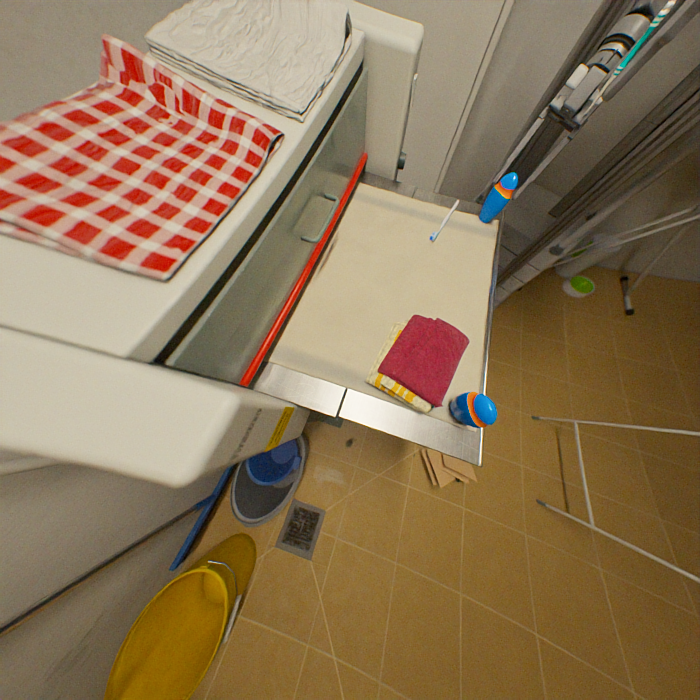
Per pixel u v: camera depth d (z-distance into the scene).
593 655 0.908
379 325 0.423
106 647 0.700
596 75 0.382
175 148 0.265
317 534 0.945
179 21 0.344
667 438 1.236
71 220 0.210
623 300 1.586
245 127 0.277
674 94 0.508
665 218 1.195
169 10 0.386
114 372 0.167
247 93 0.321
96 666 0.697
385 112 0.499
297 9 0.381
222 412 0.163
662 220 1.201
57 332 0.181
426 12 0.690
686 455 1.211
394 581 0.912
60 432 0.152
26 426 0.152
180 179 0.248
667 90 1.040
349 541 0.945
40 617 0.498
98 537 0.525
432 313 0.444
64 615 0.540
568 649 0.904
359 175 0.553
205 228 0.228
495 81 1.085
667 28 0.286
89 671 0.682
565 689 0.872
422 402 0.335
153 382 0.167
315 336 0.403
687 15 0.281
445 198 0.592
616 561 1.015
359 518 0.976
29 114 0.252
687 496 1.139
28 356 0.168
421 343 0.365
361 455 1.072
